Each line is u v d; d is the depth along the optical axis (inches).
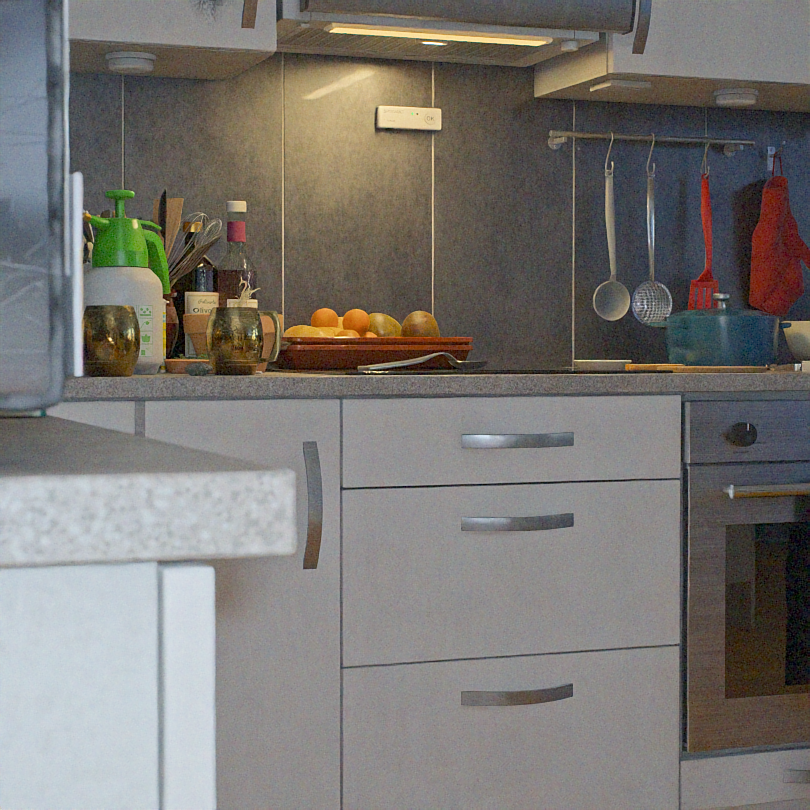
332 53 129.11
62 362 24.31
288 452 105.17
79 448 29.56
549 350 136.87
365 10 112.18
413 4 113.12
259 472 24.07
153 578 24.34
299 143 129.23
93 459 26.65
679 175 140.45
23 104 23.91
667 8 124.80
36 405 24.20
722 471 114.72
